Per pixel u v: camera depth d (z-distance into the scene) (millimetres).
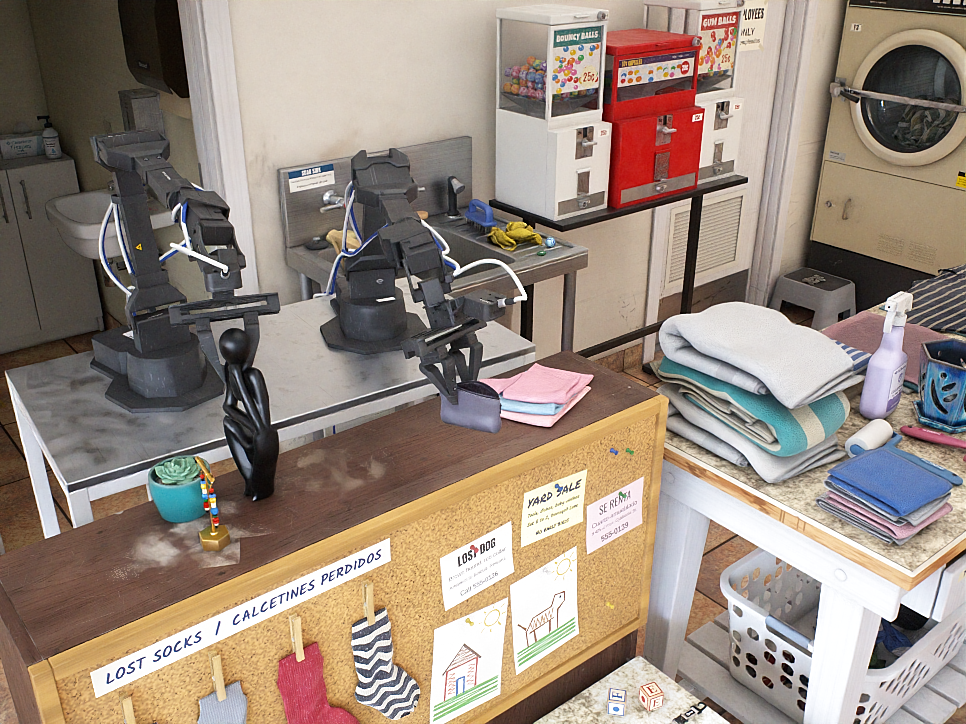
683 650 2321
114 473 1469
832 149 4441
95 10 3502
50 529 1914
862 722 1983
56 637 1122
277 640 1289
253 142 2711
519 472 1476
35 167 4070
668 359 1889
